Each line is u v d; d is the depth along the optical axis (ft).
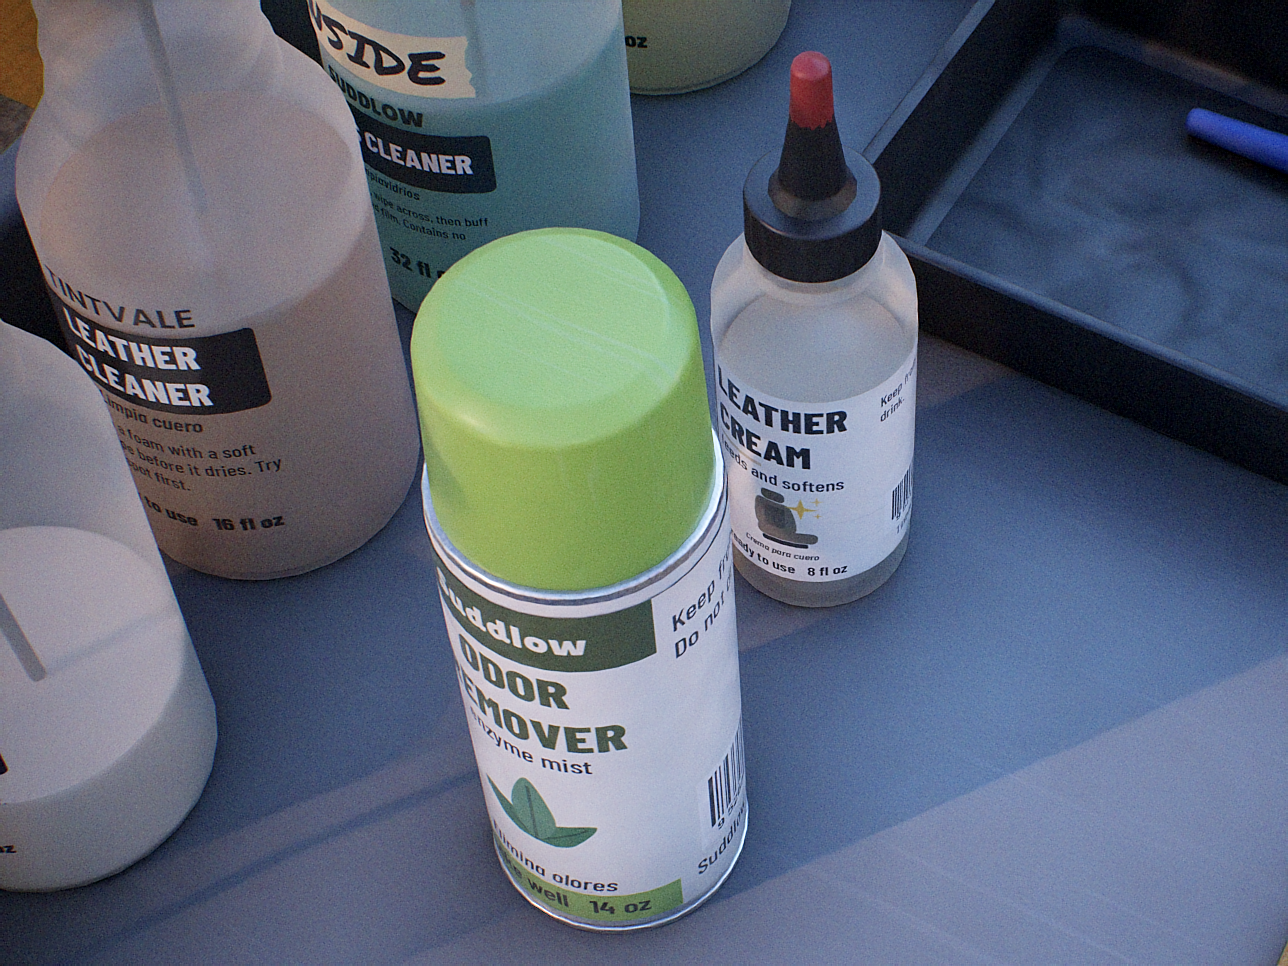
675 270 2.604
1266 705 2.309
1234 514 2.429
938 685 2.321
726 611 1.929
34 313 2.431
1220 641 2.348
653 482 1.730
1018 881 2.208
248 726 2.297
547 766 1.967
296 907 2.194
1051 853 2.224
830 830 2.237
